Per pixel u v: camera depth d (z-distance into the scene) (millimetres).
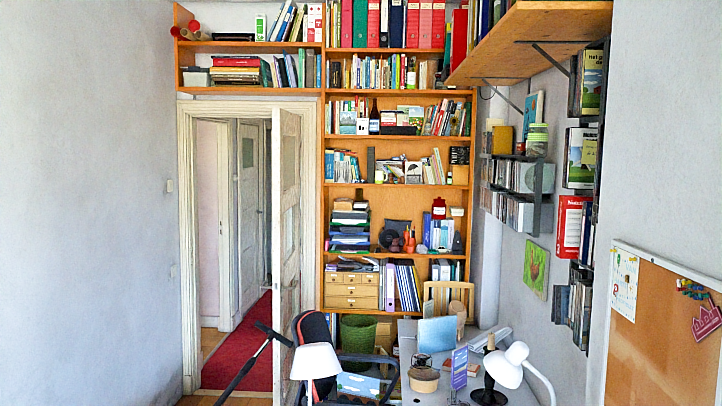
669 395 910
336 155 3163
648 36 1034
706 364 808
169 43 3283
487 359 1843
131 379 2887
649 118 1023
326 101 3170
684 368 867
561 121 1998
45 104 2108
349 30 3040
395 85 3064
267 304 5717
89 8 2401
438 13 3003
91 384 2490
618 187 1152
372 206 3422
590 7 1228
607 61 1382
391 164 3273
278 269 2691
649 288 987
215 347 4487
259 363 4186
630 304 1059
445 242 3258
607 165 1212
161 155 3204
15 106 1939
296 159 3291
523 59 1945
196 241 3617
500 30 1467
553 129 2092
